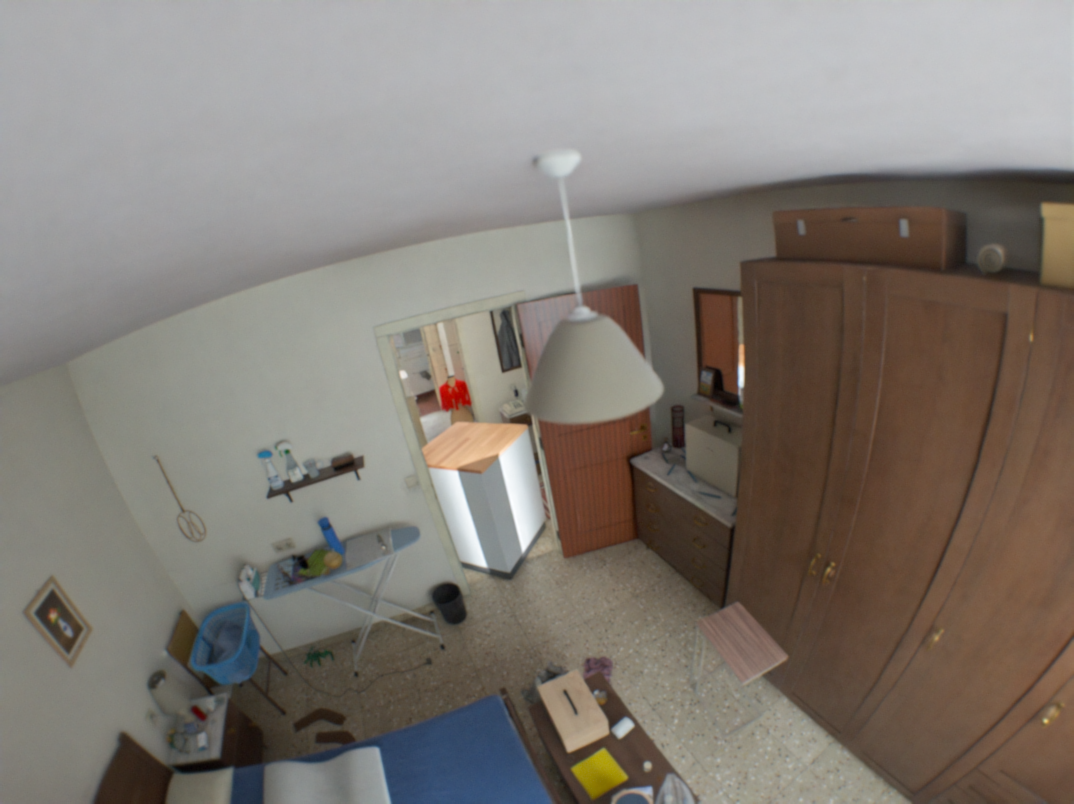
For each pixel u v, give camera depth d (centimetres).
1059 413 50.4
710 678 197.0
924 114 36.1
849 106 39.6
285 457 216.9
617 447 291.7
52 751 58.1
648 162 85.3
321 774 124.2
